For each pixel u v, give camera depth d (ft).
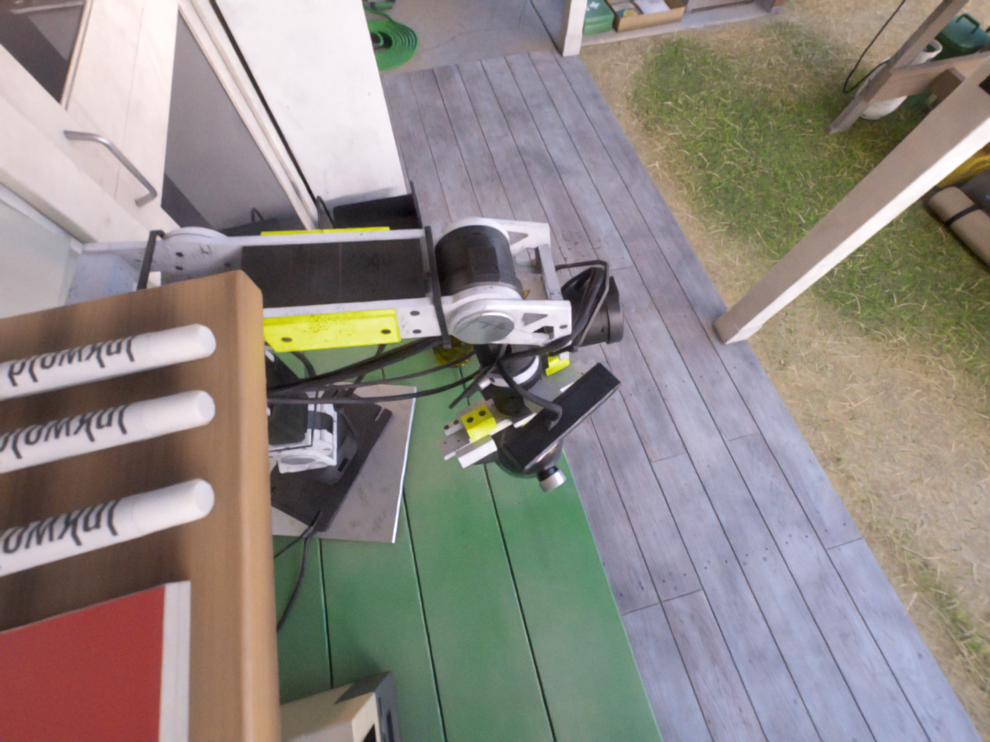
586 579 1.962
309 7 3.949
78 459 0.540
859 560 4.193
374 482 2.111
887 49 7.862
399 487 2.100
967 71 6.201
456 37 8.011
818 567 4.167
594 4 7.978
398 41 7.895
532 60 7.674
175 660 0.431
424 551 2.013
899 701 3.718
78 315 0.631
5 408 0.569
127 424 0.512
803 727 3.643
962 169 5.983
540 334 1.019
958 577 4.136
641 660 3.847
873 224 3.311
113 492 0.523
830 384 5.023
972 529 4.336
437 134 6.839
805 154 6.666
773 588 4.090
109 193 1.935
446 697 1.776
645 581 4.117
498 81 7.418
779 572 4.149
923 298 5.524
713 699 3.726
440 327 0.918
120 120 2.145
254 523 0.525
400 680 1.801
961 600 4.066
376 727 1.478
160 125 2.509
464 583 1.956
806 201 6.232
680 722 3.658
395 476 2.123
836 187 6.363
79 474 0.532
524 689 1.787
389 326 0.856
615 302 1.078
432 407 2.318
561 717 1.748
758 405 4.879
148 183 2.034
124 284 0.835
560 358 1.161
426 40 7.971
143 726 0.395
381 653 1.842
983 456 4.651
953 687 3.804
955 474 4.568
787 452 4.649
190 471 0.533
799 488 4.486
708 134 6.869
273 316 0.788
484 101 7.188
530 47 7.872
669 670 3.815
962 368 5.107
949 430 4.770
